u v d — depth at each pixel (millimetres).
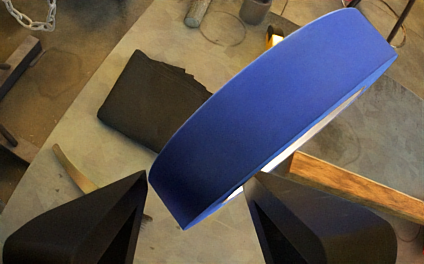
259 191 120
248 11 517
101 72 434
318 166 417
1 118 1068
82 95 413
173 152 113
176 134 111
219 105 103
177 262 348
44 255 66
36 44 1160
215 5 540
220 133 103
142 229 356
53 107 1138
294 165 412
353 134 482
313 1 1750
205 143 106
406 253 410
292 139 98
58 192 352
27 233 73
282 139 97
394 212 407
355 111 504
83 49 1277
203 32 505
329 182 408
